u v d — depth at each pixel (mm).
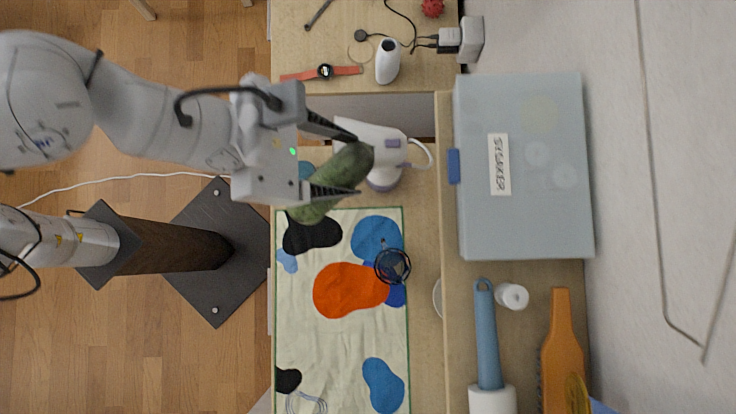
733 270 339
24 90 335
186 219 1783
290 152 546
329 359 940
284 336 945
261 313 1757
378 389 934
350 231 968
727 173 342
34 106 336
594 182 551
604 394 541
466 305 579
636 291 467
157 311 1759
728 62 339
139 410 1721
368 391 933
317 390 934
